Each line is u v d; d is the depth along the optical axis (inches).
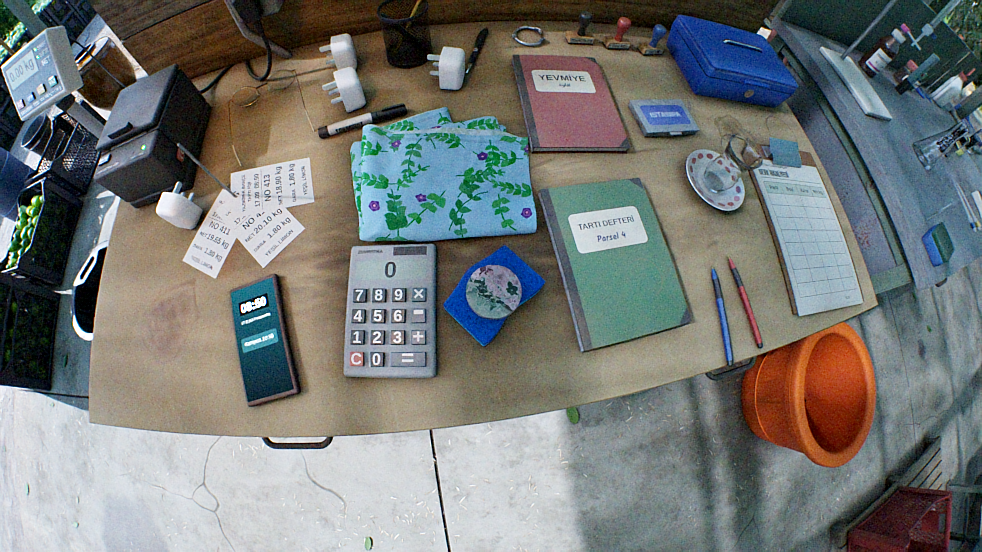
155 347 13.90
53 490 28.70
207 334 14.38
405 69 20.48
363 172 16.30
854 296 16.05
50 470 29.96
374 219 15.37
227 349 14.22
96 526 28.59
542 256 16.38
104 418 12.17
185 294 14.98
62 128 47.18
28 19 29.28
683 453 39.11
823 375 37.28
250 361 13.72
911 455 35.76
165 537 30.76
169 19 15.31
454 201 16.27
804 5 18.95
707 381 42.55
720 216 17.64
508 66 20.81
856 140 17.46
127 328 14.07
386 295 14.85
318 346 14.56
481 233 16.10
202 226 15.63
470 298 14.11
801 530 33.66
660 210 17.54
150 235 16.04
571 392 14.32
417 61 20.20
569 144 18.04
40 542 23.44
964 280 51.24
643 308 15.10
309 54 21.14
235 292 14.76
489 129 18.17
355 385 14.08
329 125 17.96
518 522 36.19
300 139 18.39
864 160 17.13
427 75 20.29
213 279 15.35
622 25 20.12
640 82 21.03
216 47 18.97
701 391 42.07
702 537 34.80
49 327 37.93
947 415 37.75
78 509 28.82
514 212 16.35
